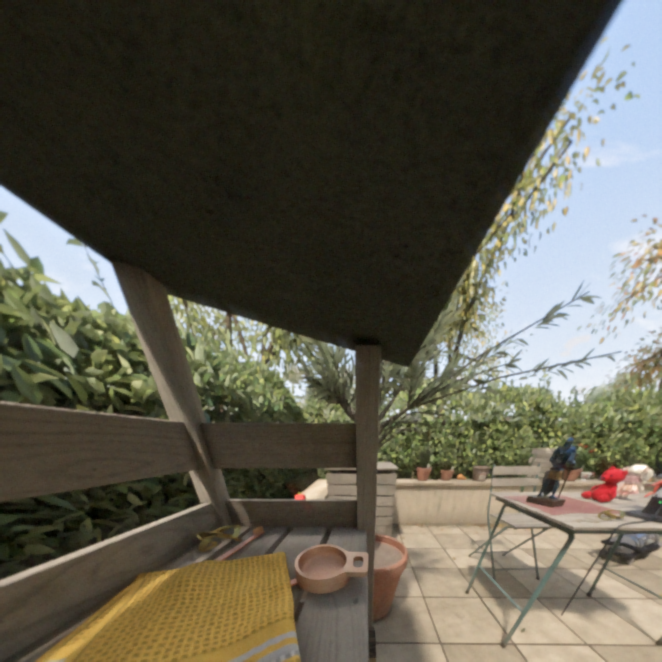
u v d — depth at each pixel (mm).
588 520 822
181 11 95
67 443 249
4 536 519
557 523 831
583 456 2546
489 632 1256
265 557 359
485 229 149
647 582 1704
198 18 96
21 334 542
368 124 114
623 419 2667
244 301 332
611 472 1023
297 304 303
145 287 323
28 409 220
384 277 214
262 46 98
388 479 1994
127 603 263
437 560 2019
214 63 107
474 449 2886
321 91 107
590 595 1537
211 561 338
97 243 281
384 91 102
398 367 571
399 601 1500
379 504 2111
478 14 80
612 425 2681
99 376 639
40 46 117
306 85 106
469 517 2872
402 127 112
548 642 1194
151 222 221
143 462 334
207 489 471
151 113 133
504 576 1777
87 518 650
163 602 257
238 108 121
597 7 73
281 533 493
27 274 648
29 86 135
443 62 91
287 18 90
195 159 152
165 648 204
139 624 230
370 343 363
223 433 434
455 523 2916
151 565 348
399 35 87
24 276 632
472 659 1100
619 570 1864
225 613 248
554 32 79
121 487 689
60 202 226
